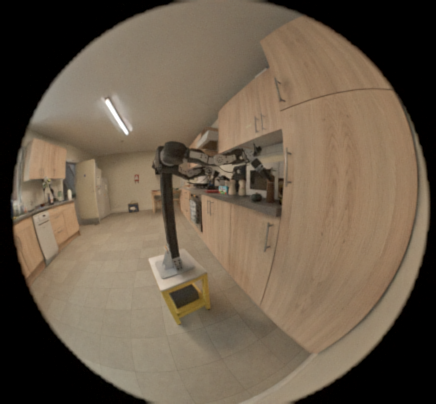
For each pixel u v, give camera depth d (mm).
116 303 628
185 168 4961
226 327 628
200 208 1725
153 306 745
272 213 546
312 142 348
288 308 464
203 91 1289
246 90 931
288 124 423
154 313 675
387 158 99
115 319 464
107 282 827
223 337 539
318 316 292
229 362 332
